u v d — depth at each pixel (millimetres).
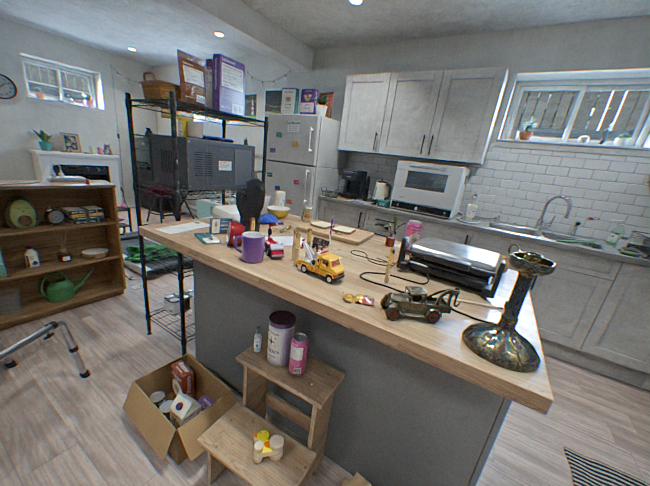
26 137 3963
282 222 1567
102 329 1940
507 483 1264
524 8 2050
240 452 1016
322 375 1080
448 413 922
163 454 1120
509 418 1611
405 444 1039
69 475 1103
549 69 2283
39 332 1253
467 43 2535
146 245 3028
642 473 1384
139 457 1193
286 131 2900
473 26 2380
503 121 2542
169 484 1112
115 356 1719
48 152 3964
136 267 2743
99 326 1966
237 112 1699
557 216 2444
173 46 3796
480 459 896
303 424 1240
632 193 2174
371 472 1158
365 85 2782
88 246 2246
